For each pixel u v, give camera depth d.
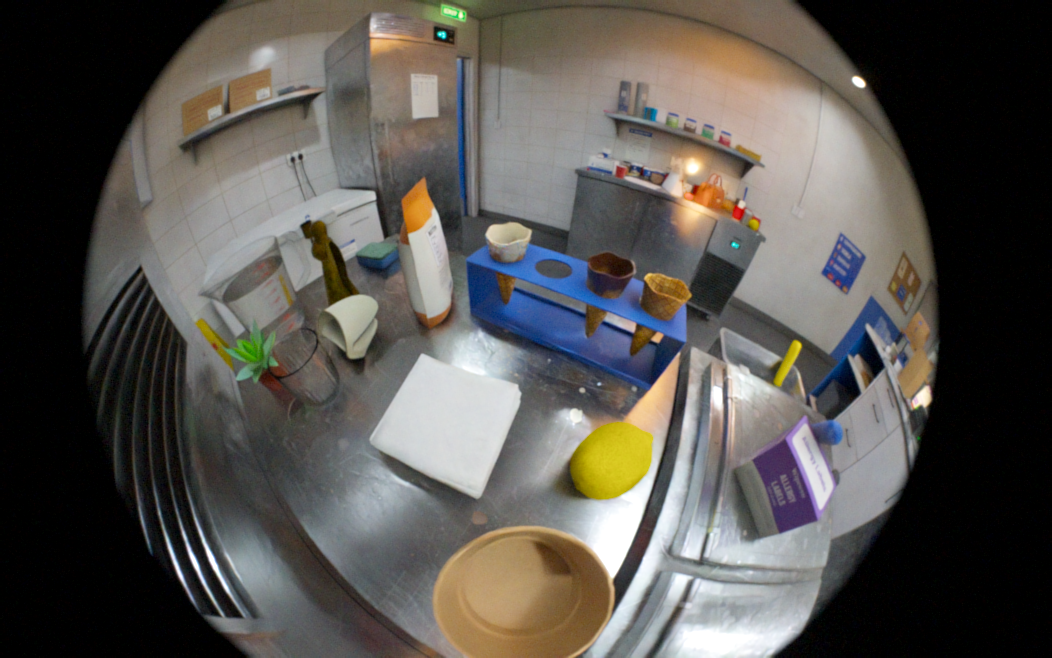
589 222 1.859
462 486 0.196
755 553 0.103
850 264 0.824
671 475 0.228
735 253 1.303
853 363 0.583
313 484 0.198
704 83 1.028
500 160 2.552
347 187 1.430
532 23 1.310
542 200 2.608
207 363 0.232
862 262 0.684
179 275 0.614
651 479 0.227
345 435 0.253
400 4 0.804
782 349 1.529
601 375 0.339
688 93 1.175
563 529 0.194
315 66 0.771
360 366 0.332
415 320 0.409
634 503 0.208
